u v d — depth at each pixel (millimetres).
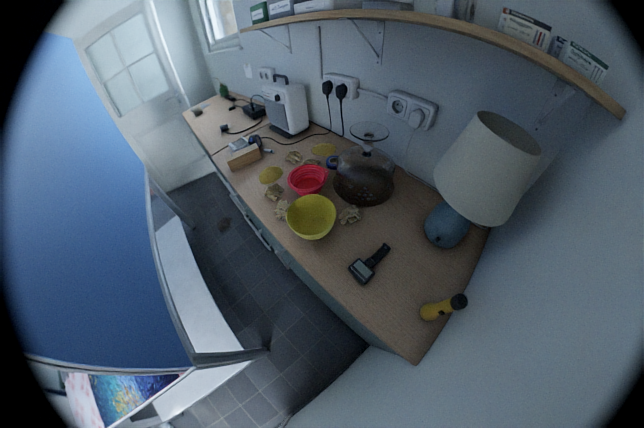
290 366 968
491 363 151
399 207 580
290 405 807
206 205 1758
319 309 1202
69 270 151
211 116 1078
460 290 418
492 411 89
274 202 600
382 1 245
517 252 277
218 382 700
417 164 630
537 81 215
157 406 499
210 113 1117
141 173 854
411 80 447
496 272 318
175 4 773
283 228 542
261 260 1415
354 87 570
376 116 624
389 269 465
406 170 682
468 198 299
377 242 512
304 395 854
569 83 123
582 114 168
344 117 738
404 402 234
